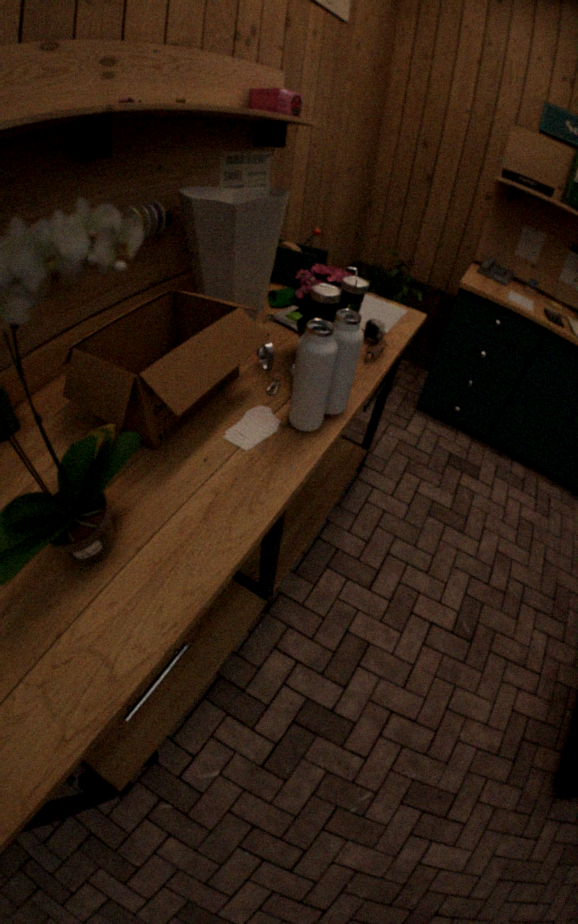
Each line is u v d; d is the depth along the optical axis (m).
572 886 0.409
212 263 0.867
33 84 0.333
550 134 1.094
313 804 0.878
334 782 0.938
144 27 0.400
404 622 1.370
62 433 0.700
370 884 0.643
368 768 0.974
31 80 0.322
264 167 1.082
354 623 1.360
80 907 0.431
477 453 2.073
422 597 1.448
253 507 0.626
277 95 0.744
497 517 1.759
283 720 1.090
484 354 1.725
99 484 0.485
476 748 1.000
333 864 0.711
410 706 1.135
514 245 1.677
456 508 1.781
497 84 1.042
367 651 1.284
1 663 0.384
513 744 0.989
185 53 0.531
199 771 0.932
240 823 0.813
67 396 0.622
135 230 0.265
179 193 0.766
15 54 0.245
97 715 0.372
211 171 0.907
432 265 2.091
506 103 1.106
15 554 0.384
